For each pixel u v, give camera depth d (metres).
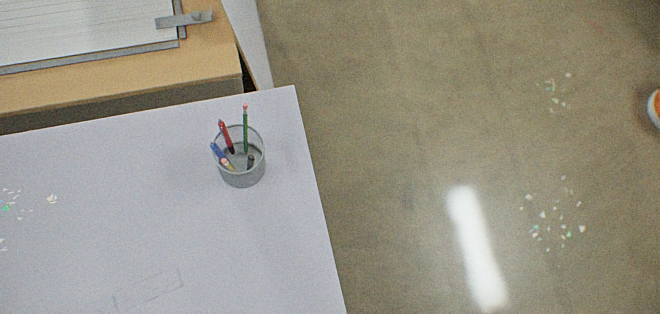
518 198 1.893
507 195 1.891
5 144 0.864
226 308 0.827
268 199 0.885
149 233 0.848
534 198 1.899
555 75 2.060
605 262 1.858
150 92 0.937
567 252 1.853
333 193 1.824
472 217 1.853
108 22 0.941
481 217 1.856
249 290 0.838
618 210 1.921
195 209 0.867
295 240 0.870
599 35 2.138
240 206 0.876
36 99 0.892
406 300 1.744
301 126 0.929
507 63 2.053
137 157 0.882
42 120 0.945
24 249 0.820
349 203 1.819
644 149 2.007
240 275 0.844
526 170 1.928
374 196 1.837
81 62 0.917
